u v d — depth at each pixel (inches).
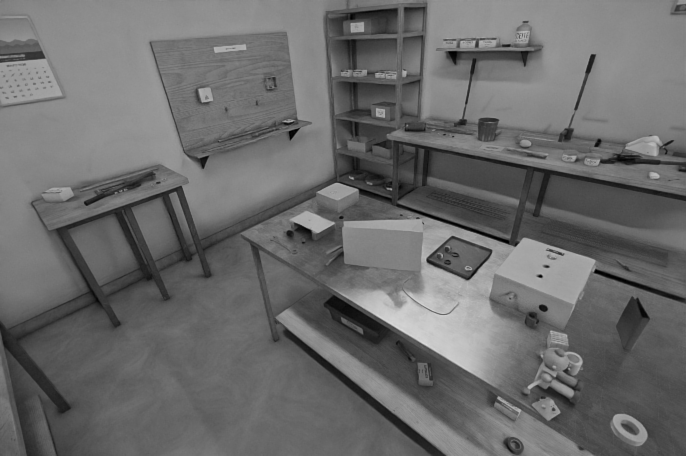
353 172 165.86
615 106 94.88
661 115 89.24
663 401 35.51
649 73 87.53
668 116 88.41
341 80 138.64
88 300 103.53
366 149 151.54
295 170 148.30
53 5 78.08
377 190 151.89
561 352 35.38
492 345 42.79
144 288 109.19
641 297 48.34
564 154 88.22
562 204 114.96
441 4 115.03
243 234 69.91
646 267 93.17
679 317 44.87
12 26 74.35
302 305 87.13
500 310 47.78
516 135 109.93
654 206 98.14
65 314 100.15
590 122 100.30
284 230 70.33
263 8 114.50
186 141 109.16
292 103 134.66
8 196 82.94
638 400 35.75
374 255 56.51
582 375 38.56
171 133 105.85
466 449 55.83
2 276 87.00
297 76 133.31
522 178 120.49
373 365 70.59
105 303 90.89
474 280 53.54
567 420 34.43
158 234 113.09
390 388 65.93
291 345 86.05
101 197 80.49
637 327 39.09
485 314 47.30
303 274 58.48
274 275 111.05
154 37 94.43
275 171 140.44
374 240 54.92
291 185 149.41
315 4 128.78
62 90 83.67
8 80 76.52
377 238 54.60
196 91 106.45
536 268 47.81
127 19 88.79
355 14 139.23
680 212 94.73
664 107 88.23
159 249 115.00
